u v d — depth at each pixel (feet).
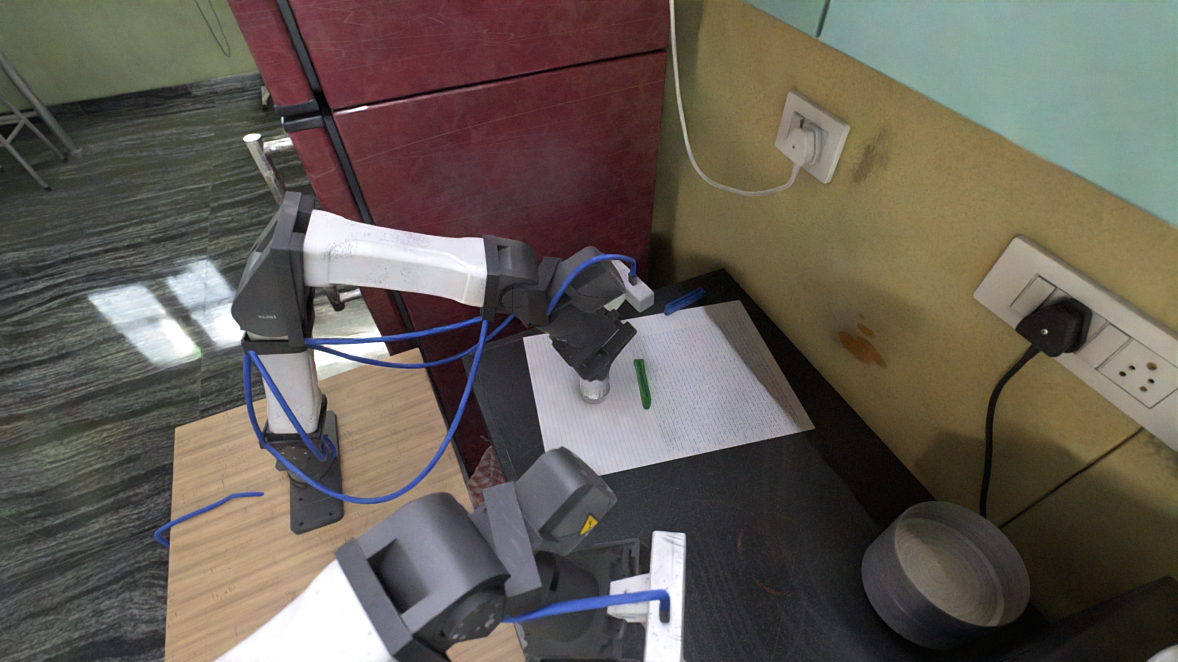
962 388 2.183
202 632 2.231
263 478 2.692
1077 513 1.908
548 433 2.740
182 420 5.985
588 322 2.295
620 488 2.540
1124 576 1.827
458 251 1.884
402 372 3.136
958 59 0.801
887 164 2.180
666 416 2.805
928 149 1.998
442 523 1.032
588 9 2.560
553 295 2.038
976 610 1.869
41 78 10.192
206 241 8.100
